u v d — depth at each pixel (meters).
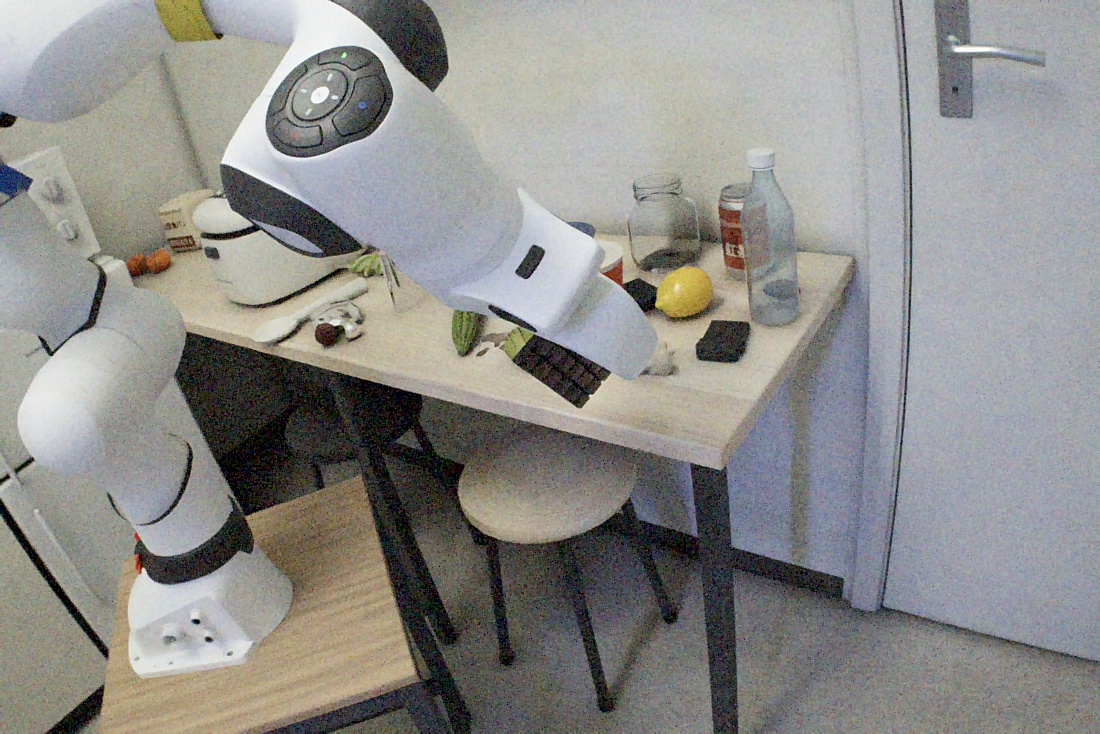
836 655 1.251
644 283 1.020
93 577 1.385
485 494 1.180
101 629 1.408
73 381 0.581
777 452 1.278
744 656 1.305
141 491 0.676
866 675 1.196
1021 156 0.785
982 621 1.172
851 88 0.880
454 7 1.183
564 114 1.177
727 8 0.921
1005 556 1.080
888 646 1.234
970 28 0.744
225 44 1.608
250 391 2.243
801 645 1.292
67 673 1.340
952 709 1.082
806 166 0.979
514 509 1.134
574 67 1.117
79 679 1.364
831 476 1.230
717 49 0.963
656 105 1.070
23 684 1.258
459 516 1.835
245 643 0.779
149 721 0.706
